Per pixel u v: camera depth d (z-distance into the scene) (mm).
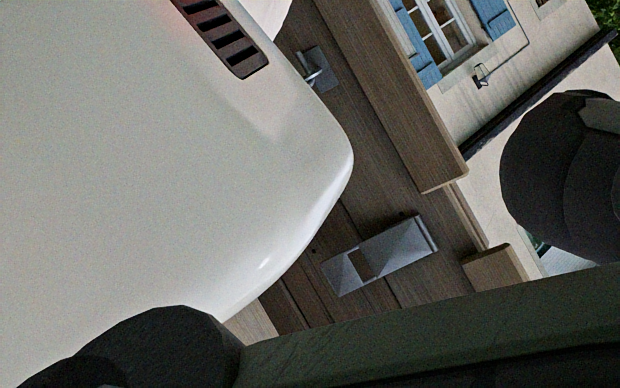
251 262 164
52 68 158
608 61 16050
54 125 159
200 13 188
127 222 160
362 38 960
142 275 162
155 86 162
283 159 174
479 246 1002
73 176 160
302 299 1108
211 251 162
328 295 1093
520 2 15012
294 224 169
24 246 162
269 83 194
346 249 1063
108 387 53
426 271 1033
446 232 1009
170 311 56
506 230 13558
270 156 171
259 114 178
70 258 162
